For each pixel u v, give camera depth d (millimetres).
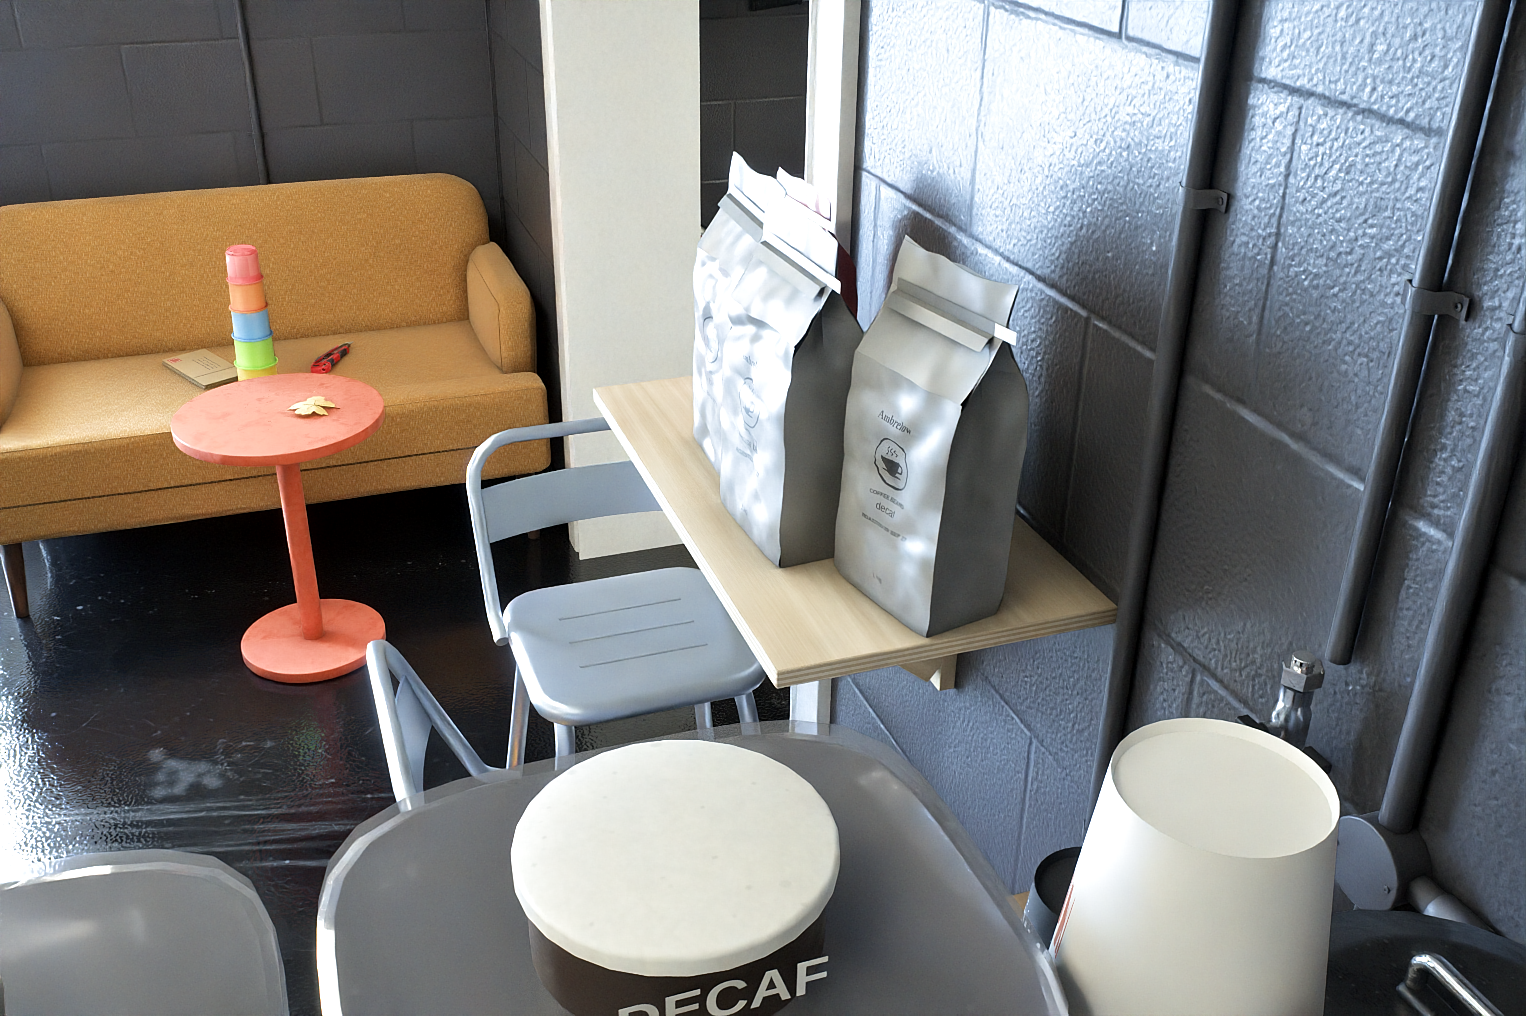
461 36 3762
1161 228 1122
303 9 3606
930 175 1486
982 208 1391
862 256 1684
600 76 3070
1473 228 835
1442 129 846
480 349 3657
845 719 1971
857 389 1209
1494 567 857
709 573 1313
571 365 3342
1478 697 884
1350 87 910
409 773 1286
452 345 3674
